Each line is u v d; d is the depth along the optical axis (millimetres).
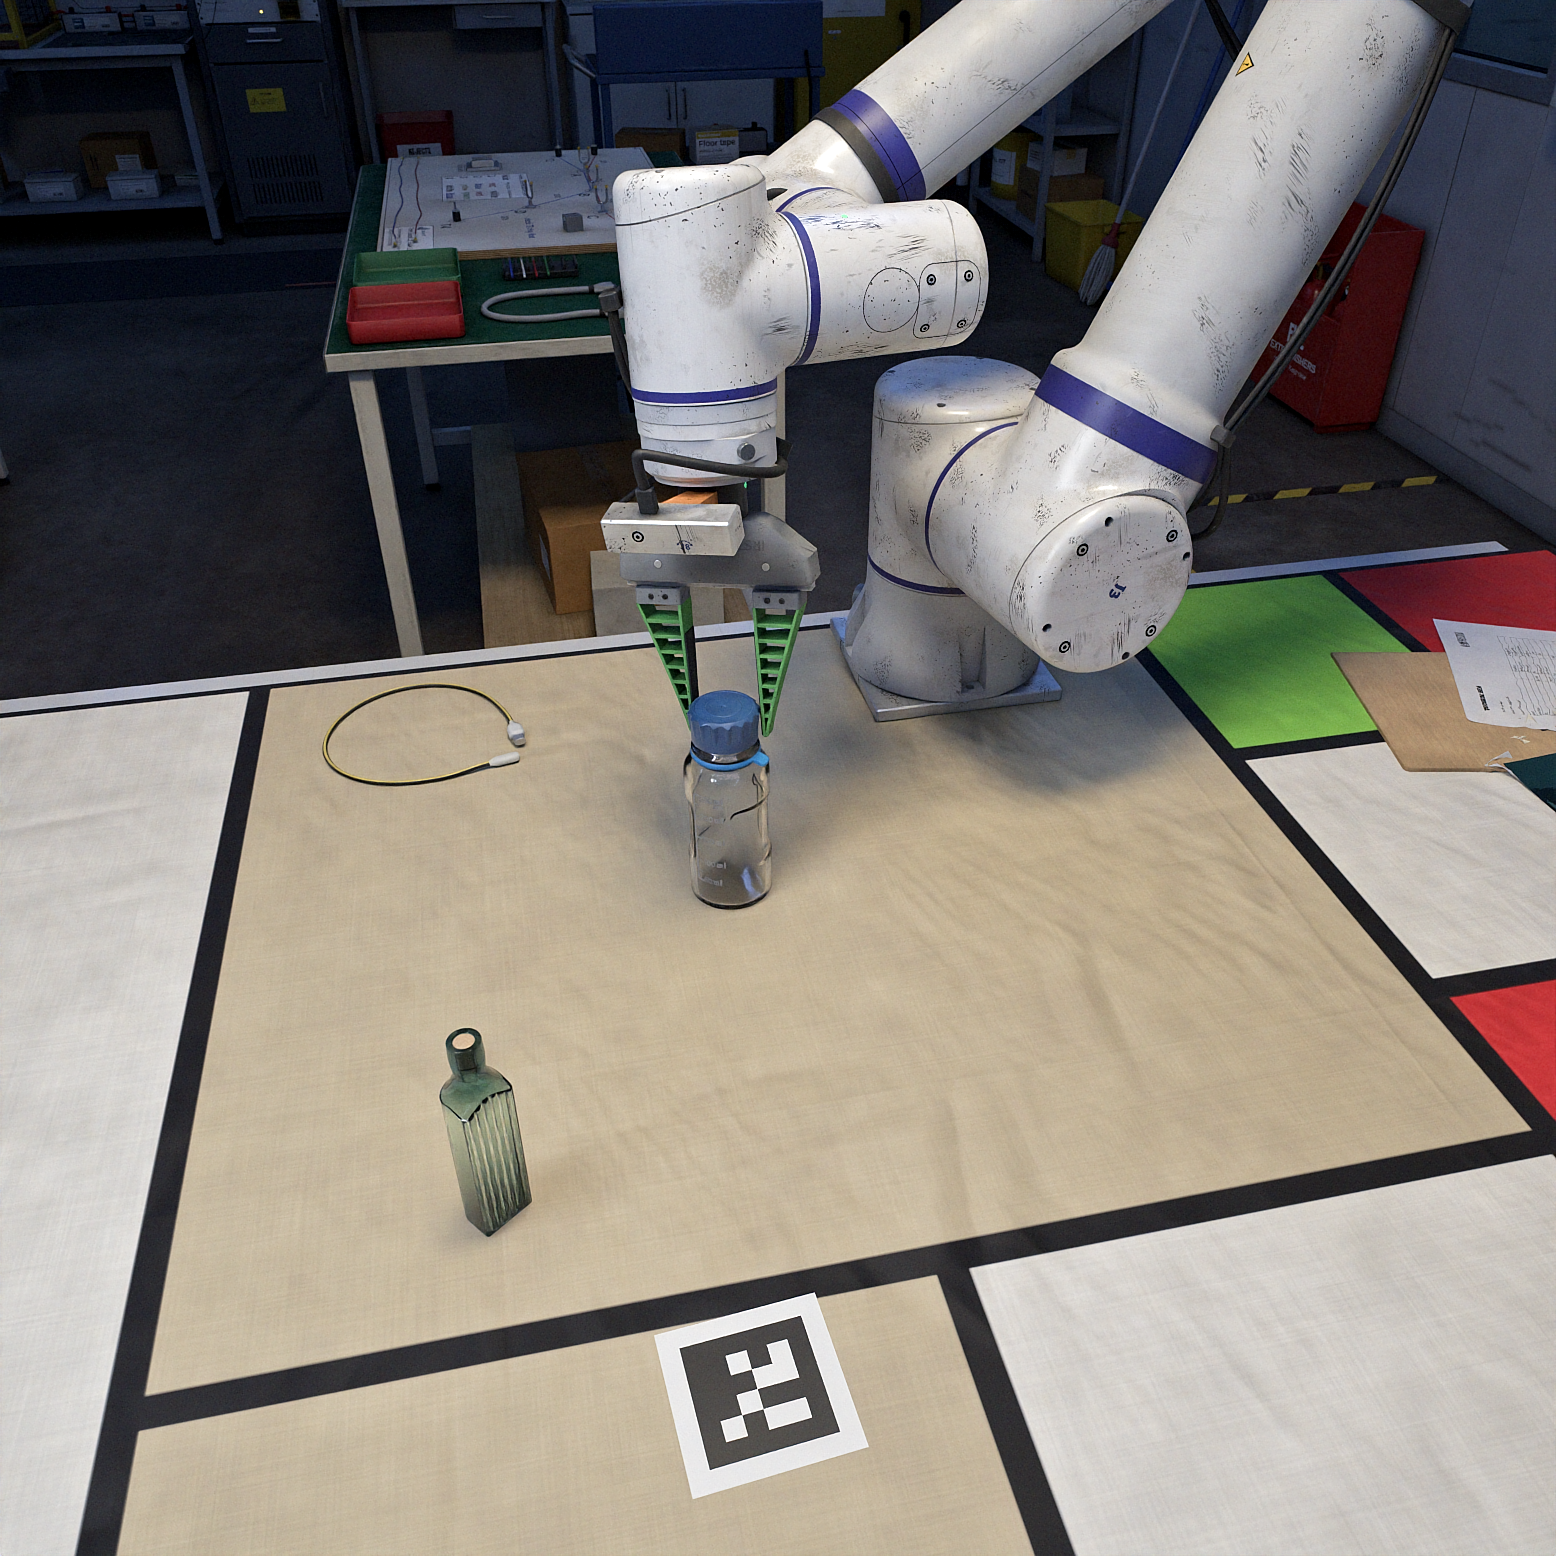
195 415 4377
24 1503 708
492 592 2980
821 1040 974
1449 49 959
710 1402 752
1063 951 1049
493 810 1199
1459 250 3808
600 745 1282
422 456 3824
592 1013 996
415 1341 783
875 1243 836
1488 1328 788
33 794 1220
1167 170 5362
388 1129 909
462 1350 778
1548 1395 755
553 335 2309
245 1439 736
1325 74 960
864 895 1104
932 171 1033
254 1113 920
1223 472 1083
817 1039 975
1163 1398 754
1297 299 4239
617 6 4513
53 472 4001
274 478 3962
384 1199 863
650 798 1213
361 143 6651
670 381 886
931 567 1255
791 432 4248
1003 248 6031
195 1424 743
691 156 5031
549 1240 838
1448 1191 866
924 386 1219
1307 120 971
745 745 1012
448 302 2450
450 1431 739
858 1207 857
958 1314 796
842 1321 793
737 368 886
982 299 942
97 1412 748
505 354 2294
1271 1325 790
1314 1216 851
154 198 6067
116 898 1103
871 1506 706
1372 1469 721
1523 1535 694
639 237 856
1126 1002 1004
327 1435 737
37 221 6462
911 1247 833
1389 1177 875
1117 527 1051
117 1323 792
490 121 6716
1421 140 3905
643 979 1025
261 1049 968
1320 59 959
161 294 5460
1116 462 1050
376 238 2837
